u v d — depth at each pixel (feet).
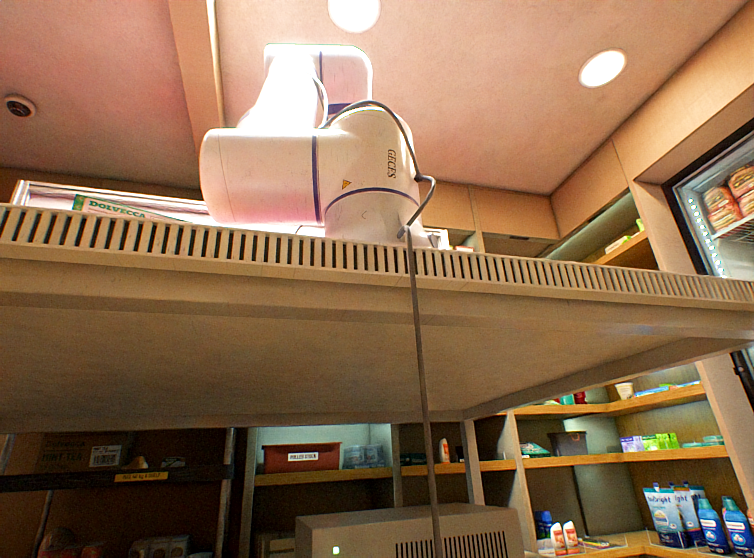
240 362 2.836
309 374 3.291
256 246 1.493
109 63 6.026
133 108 6.763
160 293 1.445
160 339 2.293
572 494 8.115
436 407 5.525
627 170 7.471
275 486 6.797
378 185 2.010
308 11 5.508
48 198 5.648
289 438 7.157
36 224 1.306
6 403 3.682
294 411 5.118
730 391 5.908
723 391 5.872
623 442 7.558
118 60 5.992
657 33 6.076
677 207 6.454
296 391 3.919
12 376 2.844
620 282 1.949
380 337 2.488
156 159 7.848
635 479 8.388
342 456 7.267
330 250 1.563
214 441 6.870
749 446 5.588
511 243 9.241
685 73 6.515
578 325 1.995
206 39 5.177
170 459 5.813
